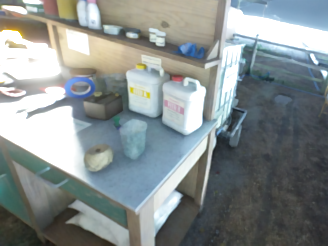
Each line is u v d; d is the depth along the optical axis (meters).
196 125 0.857
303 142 2.359
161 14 0.889
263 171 1.747
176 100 0.774
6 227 0.992
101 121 0.793
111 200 0.516
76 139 0.671
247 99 3.339
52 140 0.646
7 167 0.774
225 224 1.228
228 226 1.220
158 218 0.970
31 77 0.948
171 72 0.980
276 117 2.883
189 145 0.760
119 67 1.097
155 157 0.665
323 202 1.548
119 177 0.563
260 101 3.374
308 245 1.206
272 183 1.633
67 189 0.640
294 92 4.299
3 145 0.712
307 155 2.118
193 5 0.821
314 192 1.630
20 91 0.856
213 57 0.797
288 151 2.118
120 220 0.579
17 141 0.613
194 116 0.819
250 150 2.002
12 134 0.636
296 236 1.244
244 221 1.271
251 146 2.071
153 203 0.588
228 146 1.994
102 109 0.783
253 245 1.143
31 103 0.815
